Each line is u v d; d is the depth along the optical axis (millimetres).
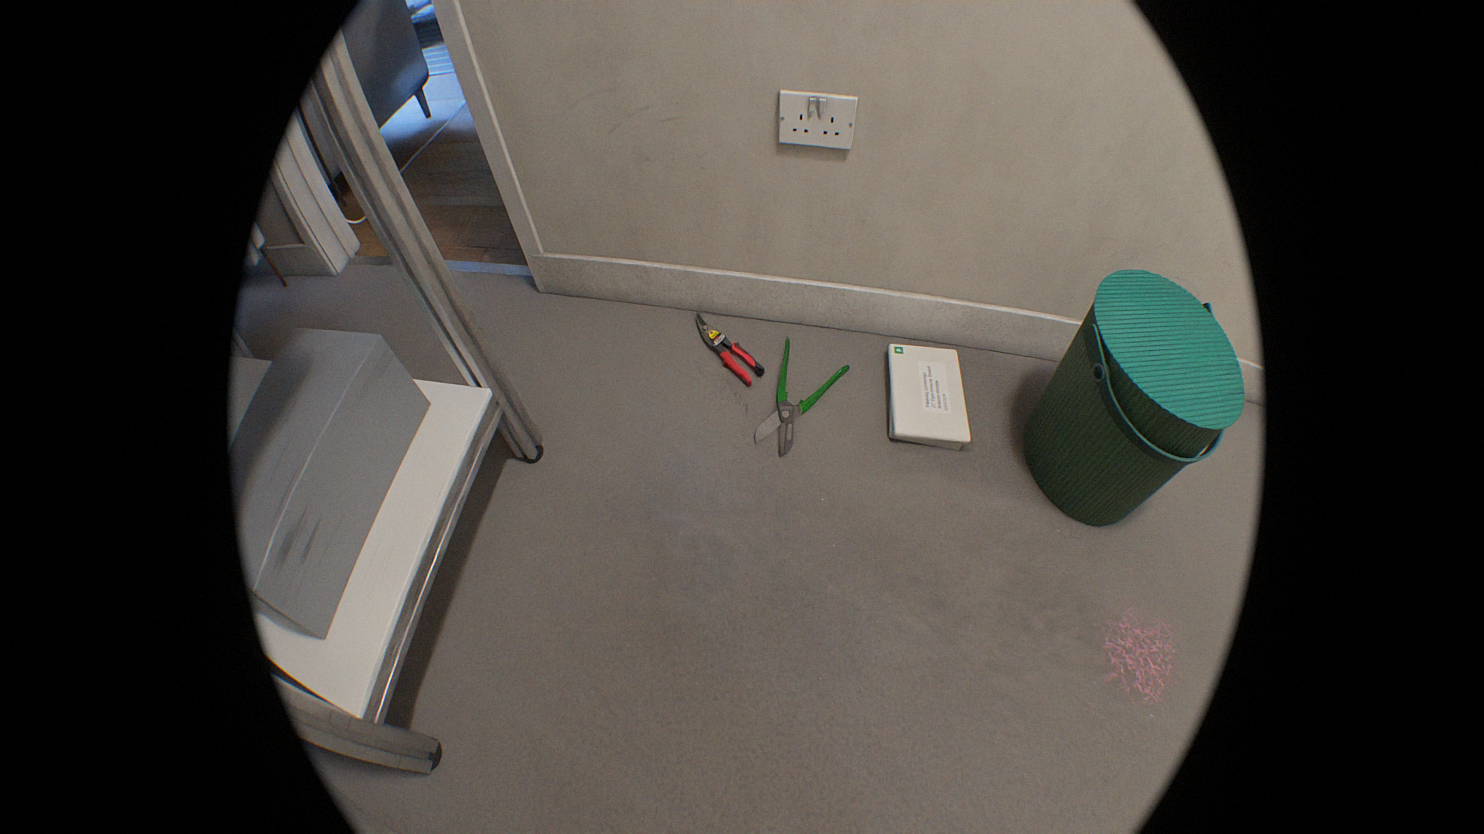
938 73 746
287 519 533
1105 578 849
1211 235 796
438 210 1553
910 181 897
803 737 745
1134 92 673
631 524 943
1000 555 885
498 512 963
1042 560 875
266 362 893
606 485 989
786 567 890
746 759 731
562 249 1189
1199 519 893
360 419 656
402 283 1359
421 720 756
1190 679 732
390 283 1364
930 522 926
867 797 696
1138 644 780
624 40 799
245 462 566
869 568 884
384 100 1648
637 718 765
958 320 1098
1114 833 625
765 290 1146
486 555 915
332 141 483
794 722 757
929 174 878
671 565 898
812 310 1164
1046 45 671
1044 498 941
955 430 983
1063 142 773
